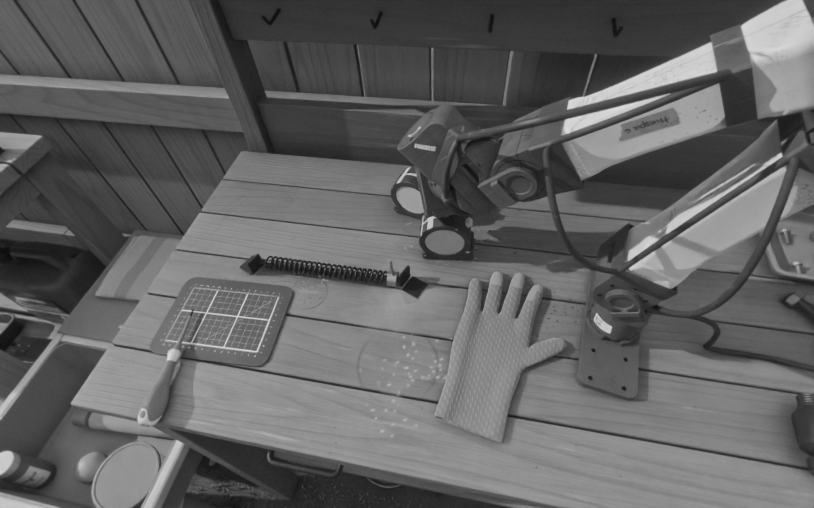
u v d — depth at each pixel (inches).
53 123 43.90
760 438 19.19
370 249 27.33
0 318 54.63
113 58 36.08
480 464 19.14
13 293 48.90
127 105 37.82
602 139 13.92
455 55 30.12
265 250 27.76
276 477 43.79
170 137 42.22
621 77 29.02
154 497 31.98
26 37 36.10
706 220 14.91
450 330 23.41
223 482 50.69
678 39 22.81
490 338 22.65
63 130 44.48
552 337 22.82
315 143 33.61
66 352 41.46
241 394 21.78
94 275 51.07
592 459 19.02
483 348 22.32
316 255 27.26
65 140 45.65
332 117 31.31
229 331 24.00
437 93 32.72
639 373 21.34
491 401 20.53
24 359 48.30
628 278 17.59
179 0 30.90
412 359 22.47
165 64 35.53
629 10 22.20
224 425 20.84
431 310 24.27
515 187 16.05
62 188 42.81
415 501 48.38
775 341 22.00
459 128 16.26
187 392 22.00
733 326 22.65
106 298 43.38
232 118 36.62
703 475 18.40
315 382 21.99
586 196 29.24
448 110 16.65
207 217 29.96
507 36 24.41
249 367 22.72
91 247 47.76
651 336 22.55
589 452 19.21
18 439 37.96
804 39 10.03
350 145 33.07
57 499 37.07
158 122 38.71
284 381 22.09
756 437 19.22
